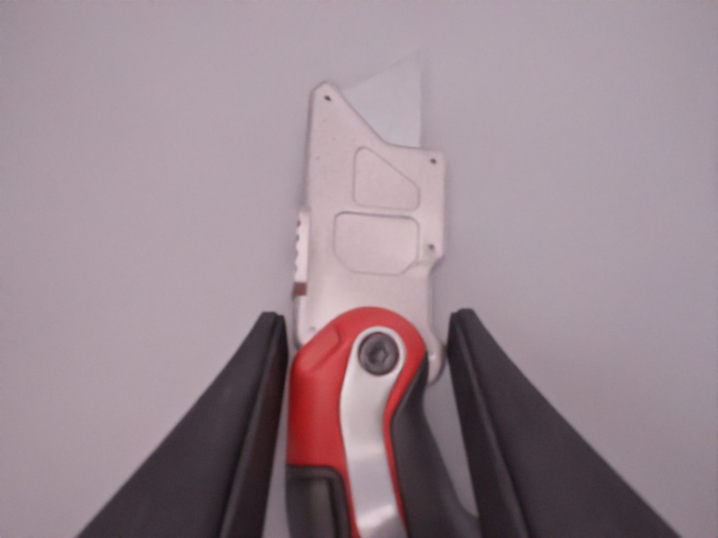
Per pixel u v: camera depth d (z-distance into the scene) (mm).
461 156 124
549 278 120
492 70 129
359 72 124
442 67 128
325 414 87
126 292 107
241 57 121
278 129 118
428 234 104
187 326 107
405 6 130
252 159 116
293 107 120
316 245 100
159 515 57
